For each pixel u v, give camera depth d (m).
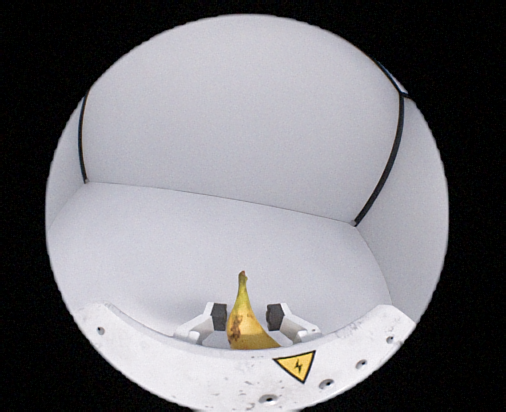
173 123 0.282
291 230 0.415
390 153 0.279
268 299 0.224
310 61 0.128
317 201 0.490
